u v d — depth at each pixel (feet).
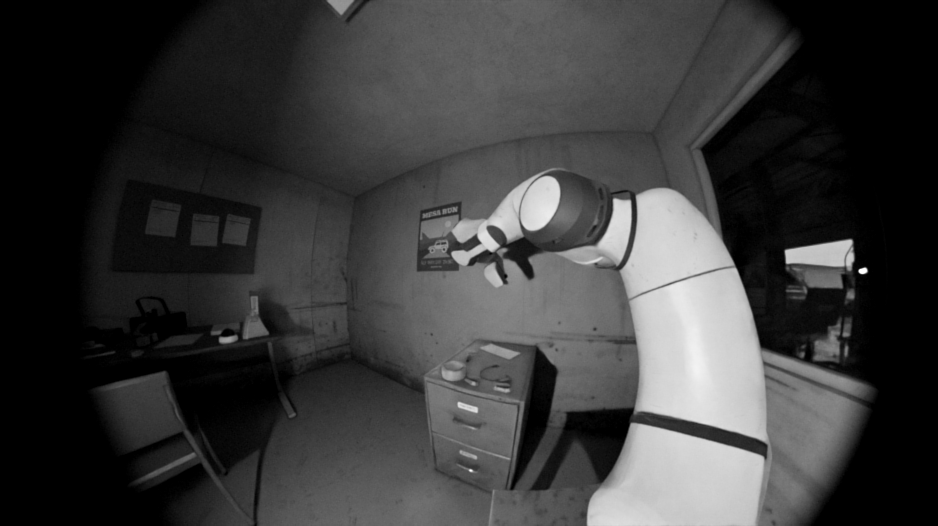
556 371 3.532
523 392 1.965
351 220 6.637
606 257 0.641
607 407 3.016
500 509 0.702
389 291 5.475
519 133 3.621
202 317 1.737
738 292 0.185
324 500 1.144
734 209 9.433
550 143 3.527
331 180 4.957
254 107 1.264
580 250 0.620
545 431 3.365
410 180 5.228
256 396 2.535
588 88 1.992
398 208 5.390
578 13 0.770
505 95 2.507
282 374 3.775
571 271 3.459
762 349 0.730
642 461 0.207
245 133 1.655
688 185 1.919
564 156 3.420
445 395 2.165
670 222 0.313
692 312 0.251
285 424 2.229
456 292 4.487
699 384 0.198
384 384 5.153
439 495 1.784
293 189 4.043
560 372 3.496
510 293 3.962
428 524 1.257
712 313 0.214
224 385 1.972
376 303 5.766
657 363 0.313
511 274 3.954
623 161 2.881
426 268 4.859
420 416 3.874
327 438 2.387
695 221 0.270
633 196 0.396
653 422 0.247
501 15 0.979
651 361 0.336
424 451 2.742
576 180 0.476
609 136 2.942
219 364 1.815
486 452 1.934
